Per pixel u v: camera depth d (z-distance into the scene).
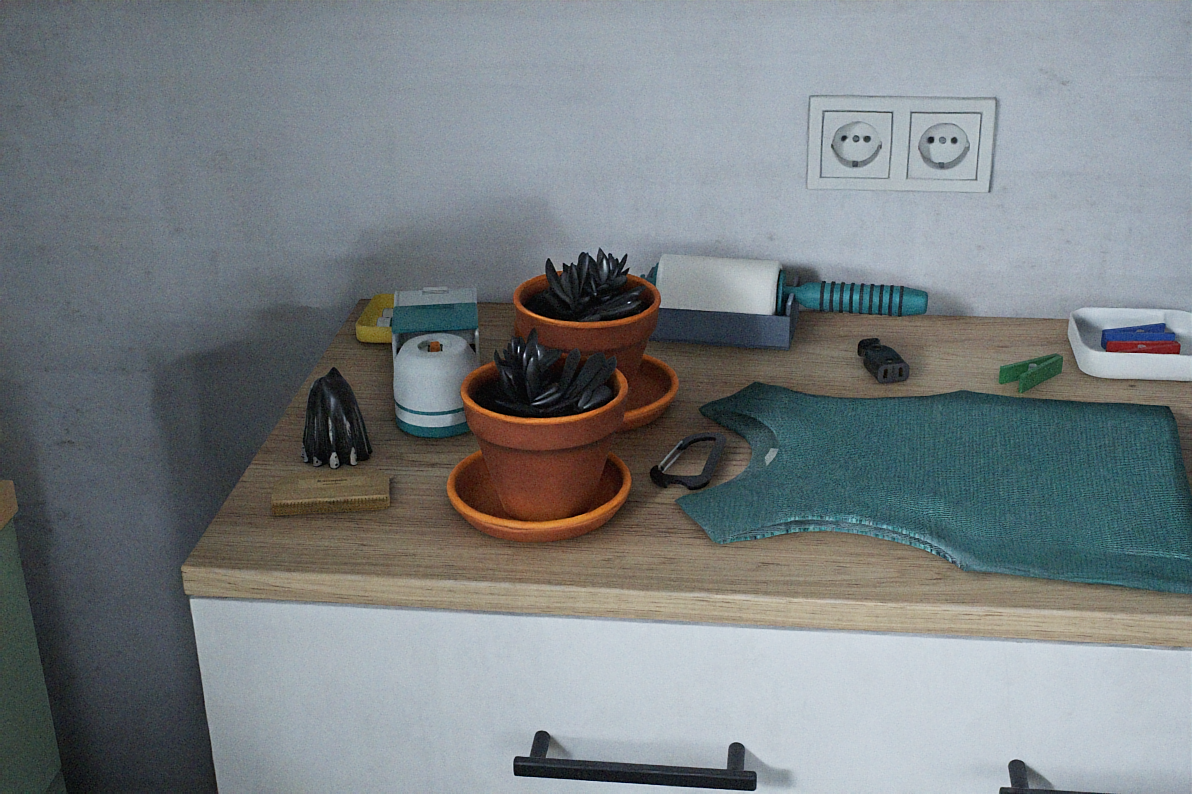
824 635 1.020
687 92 1.357
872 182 1.362
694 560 1.049
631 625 1.034
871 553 1.052
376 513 1.113
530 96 1.376
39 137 1.448
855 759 1.057
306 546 1.075
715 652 1.035
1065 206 1.358
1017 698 1.022
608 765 1.043
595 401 1.064
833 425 1.190
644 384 1.278
